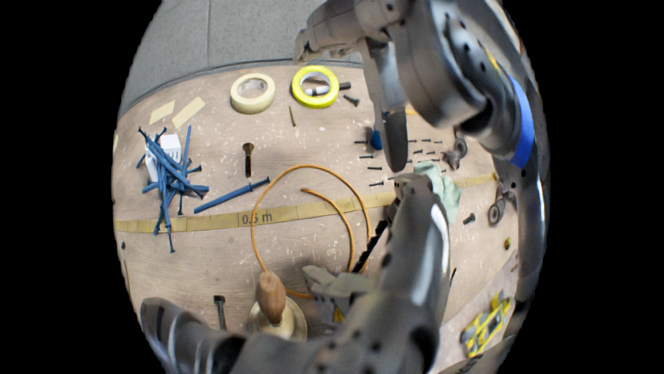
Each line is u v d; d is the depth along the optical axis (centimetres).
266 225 33.9
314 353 8.7
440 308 11.2
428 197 14.3
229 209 33.7
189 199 32.4
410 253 11.5
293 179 39.6
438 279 10.7
